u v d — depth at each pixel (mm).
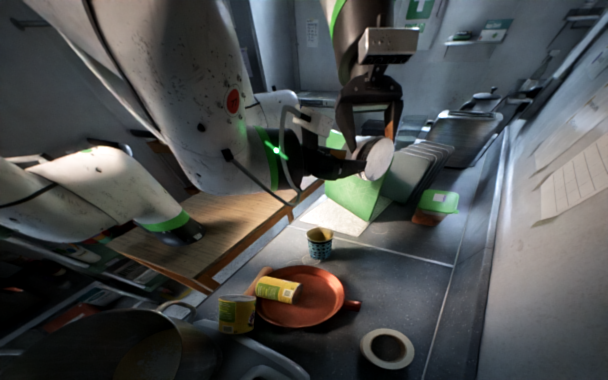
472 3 1363
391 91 301
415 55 1670
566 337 189
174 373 274
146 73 130
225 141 190
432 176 612
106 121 1037
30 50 775
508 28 1371
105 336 262
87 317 225
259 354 340
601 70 404
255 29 1559
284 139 252
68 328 221
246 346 349
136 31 111
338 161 287
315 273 476
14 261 936
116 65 132
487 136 670
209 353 254
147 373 273
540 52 1435
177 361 282
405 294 445
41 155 291
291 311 426
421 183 591
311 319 413
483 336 291
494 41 1413
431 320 405
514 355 228
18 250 1011
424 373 341
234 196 676
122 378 272
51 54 816
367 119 2228
